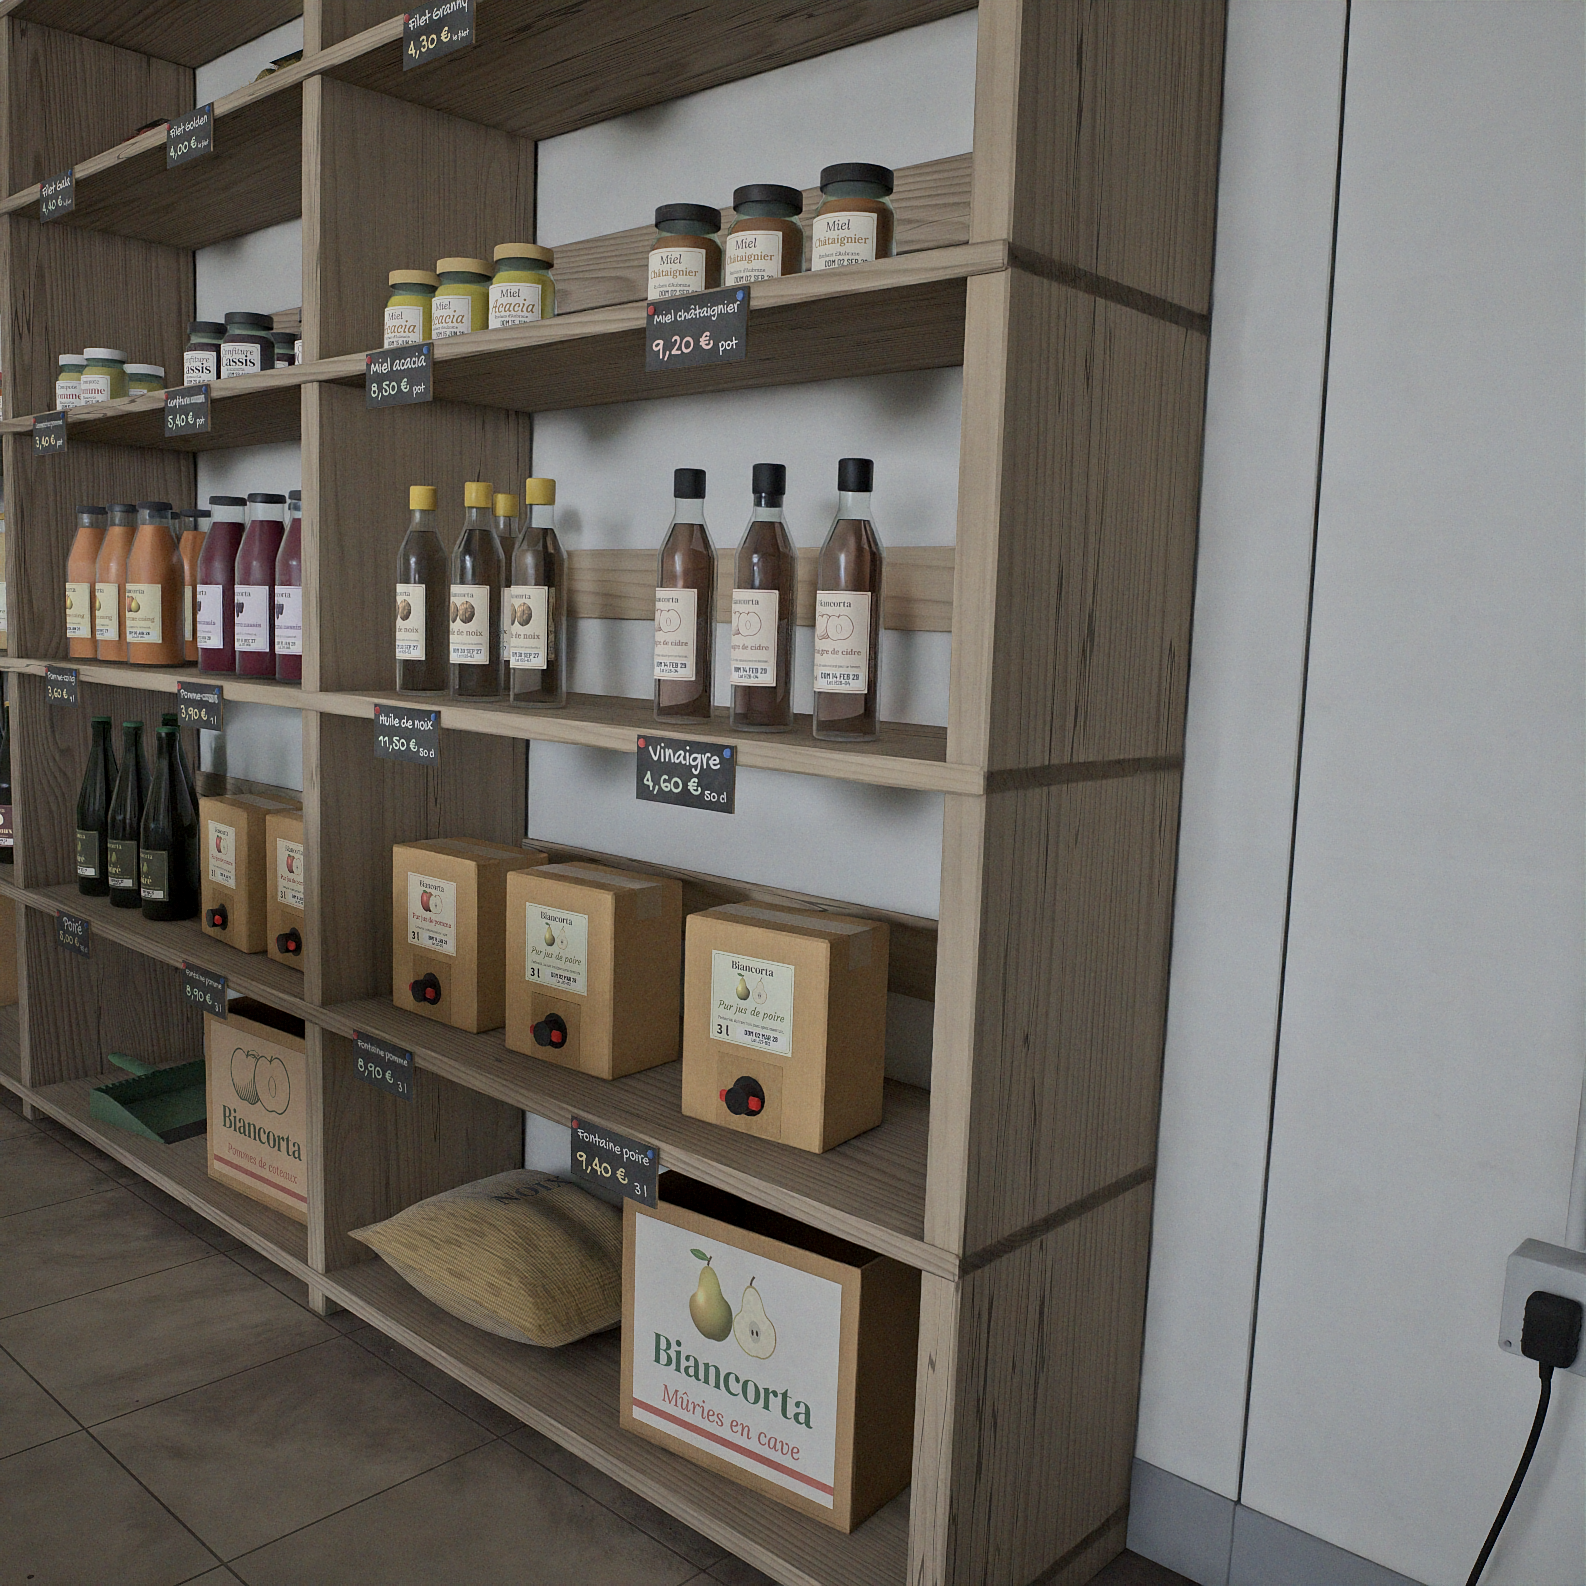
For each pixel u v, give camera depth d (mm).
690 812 1857
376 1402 1714
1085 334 1189
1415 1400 1280
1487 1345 1235
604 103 1809
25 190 2329
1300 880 1322
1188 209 1290
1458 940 1231
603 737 1447
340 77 1739
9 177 2394
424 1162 2010
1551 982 1183
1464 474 1203
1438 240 1203
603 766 1965
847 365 1550
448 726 1624
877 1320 1401
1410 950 1259
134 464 2600
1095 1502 1421
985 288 1118
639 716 1572
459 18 1522
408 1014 1846
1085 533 1220
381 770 1897
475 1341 1750
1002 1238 1241
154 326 2599
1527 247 1157
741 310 1278
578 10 1525
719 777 1335
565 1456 1619
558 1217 1793
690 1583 1410
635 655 1907
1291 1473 1364
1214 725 1369
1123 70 1191
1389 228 1229
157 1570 1394
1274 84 1287
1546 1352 1133
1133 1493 1475
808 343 1431
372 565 1855
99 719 2472
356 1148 1928
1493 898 1210
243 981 1990
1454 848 1229
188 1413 1672
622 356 1538
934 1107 1204
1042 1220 1287
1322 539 1288
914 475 1585
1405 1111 1271
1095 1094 1332
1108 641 1265
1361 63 1234
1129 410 1251
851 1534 1401
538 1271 1702
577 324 1433
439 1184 2032
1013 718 1170
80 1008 2631
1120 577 1268
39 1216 2188
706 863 1843
